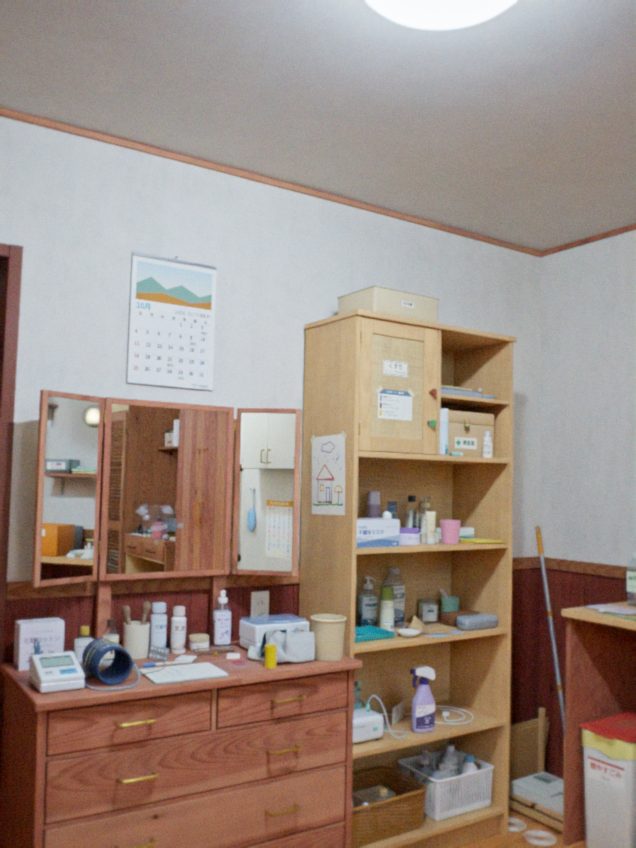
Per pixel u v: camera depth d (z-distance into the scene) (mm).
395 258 3063
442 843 2667
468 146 2446
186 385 2533
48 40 1887
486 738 2902
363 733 2531
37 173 2304
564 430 3373
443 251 3208
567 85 2048
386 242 3041
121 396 2420
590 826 2689
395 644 2553
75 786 1864
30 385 2268
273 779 2170
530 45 1864
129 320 2445
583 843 2737
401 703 2815
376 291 2605
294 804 2197
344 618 2346
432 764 3022
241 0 1716
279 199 2775
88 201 2387
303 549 2717
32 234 2289
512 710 3306
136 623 2343
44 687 1875
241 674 2127
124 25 1820
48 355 2301
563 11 1721
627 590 2861
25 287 2272
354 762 2817
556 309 3447
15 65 2006
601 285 3249
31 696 1853
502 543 2852
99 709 1907
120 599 2381
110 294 2415
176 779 2009
